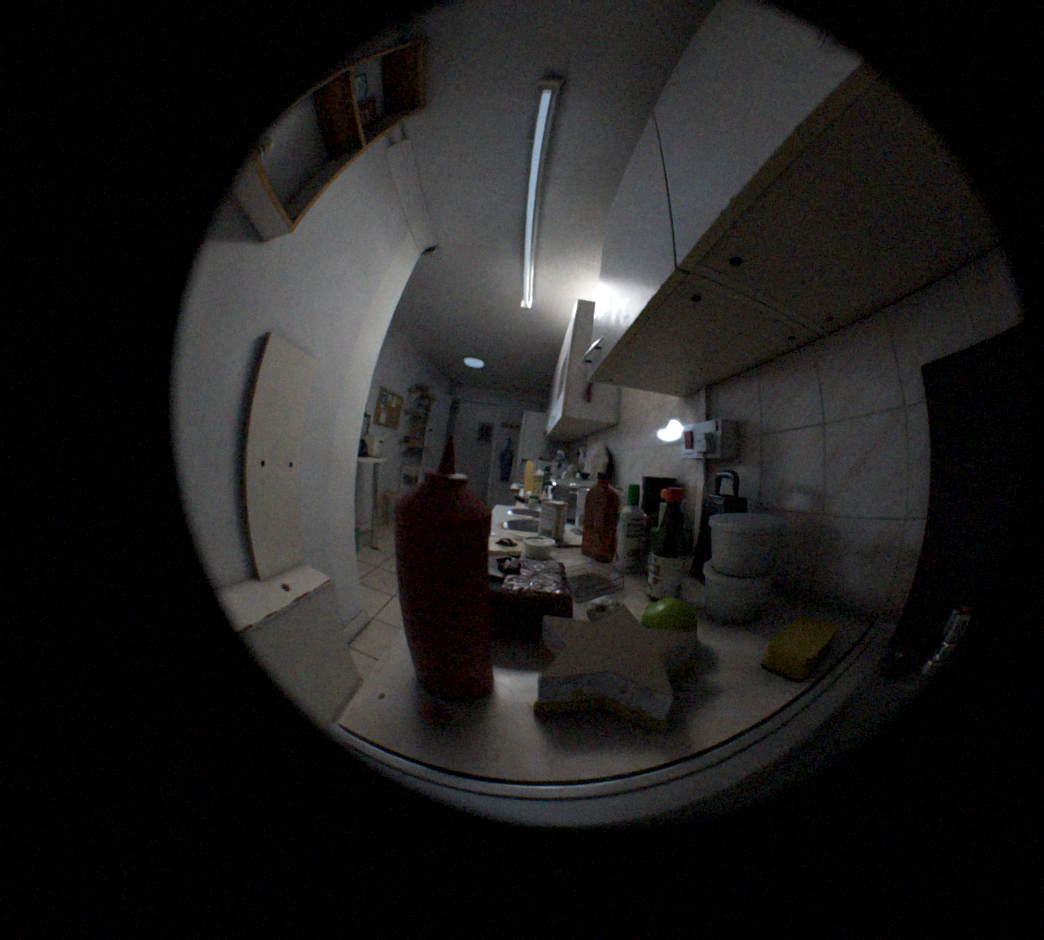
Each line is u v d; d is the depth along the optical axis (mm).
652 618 233
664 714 99
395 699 64
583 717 111
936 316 134
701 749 61
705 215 216
